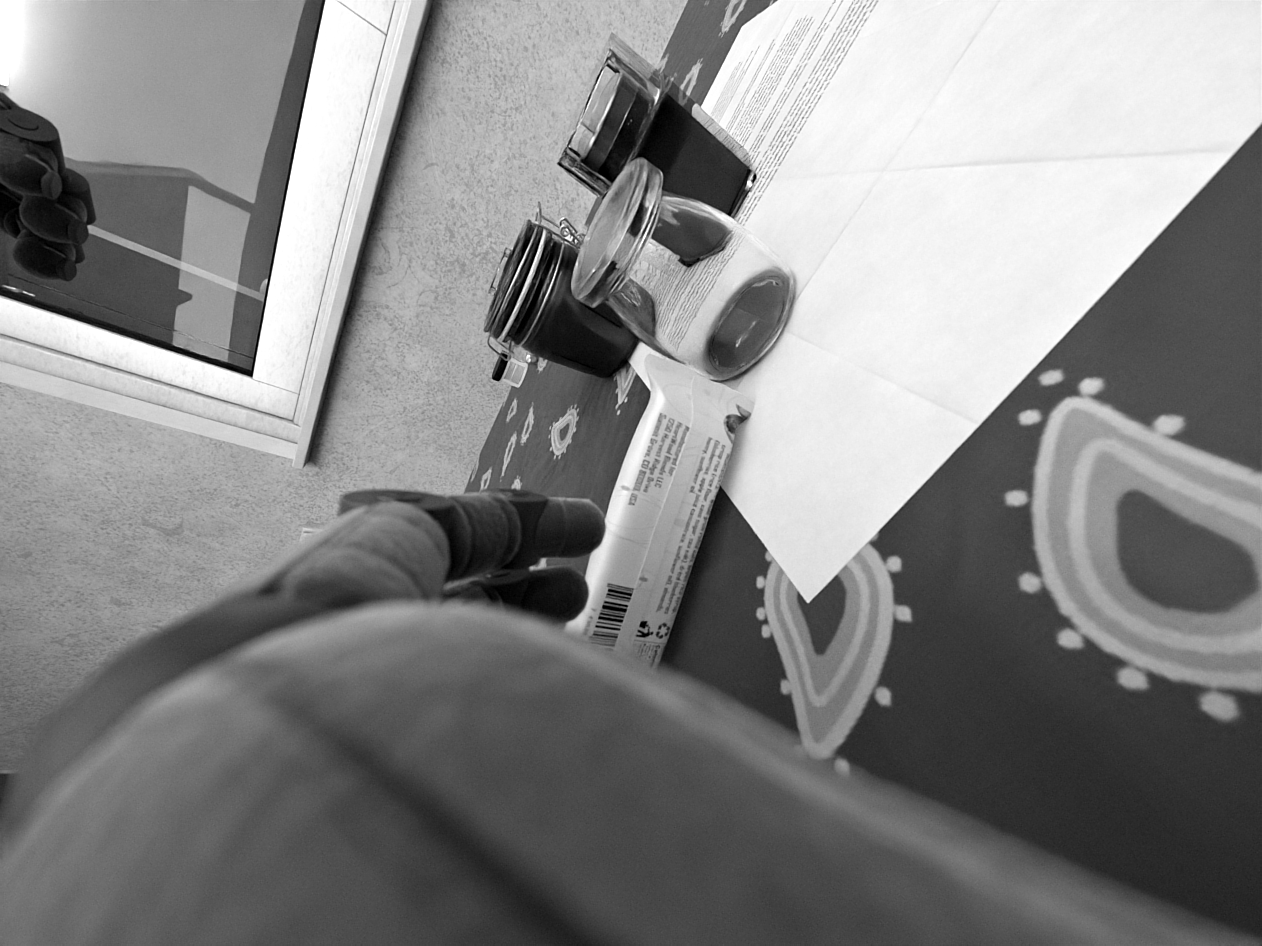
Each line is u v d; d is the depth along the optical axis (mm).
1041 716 86
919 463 123
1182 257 89
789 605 146
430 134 696
